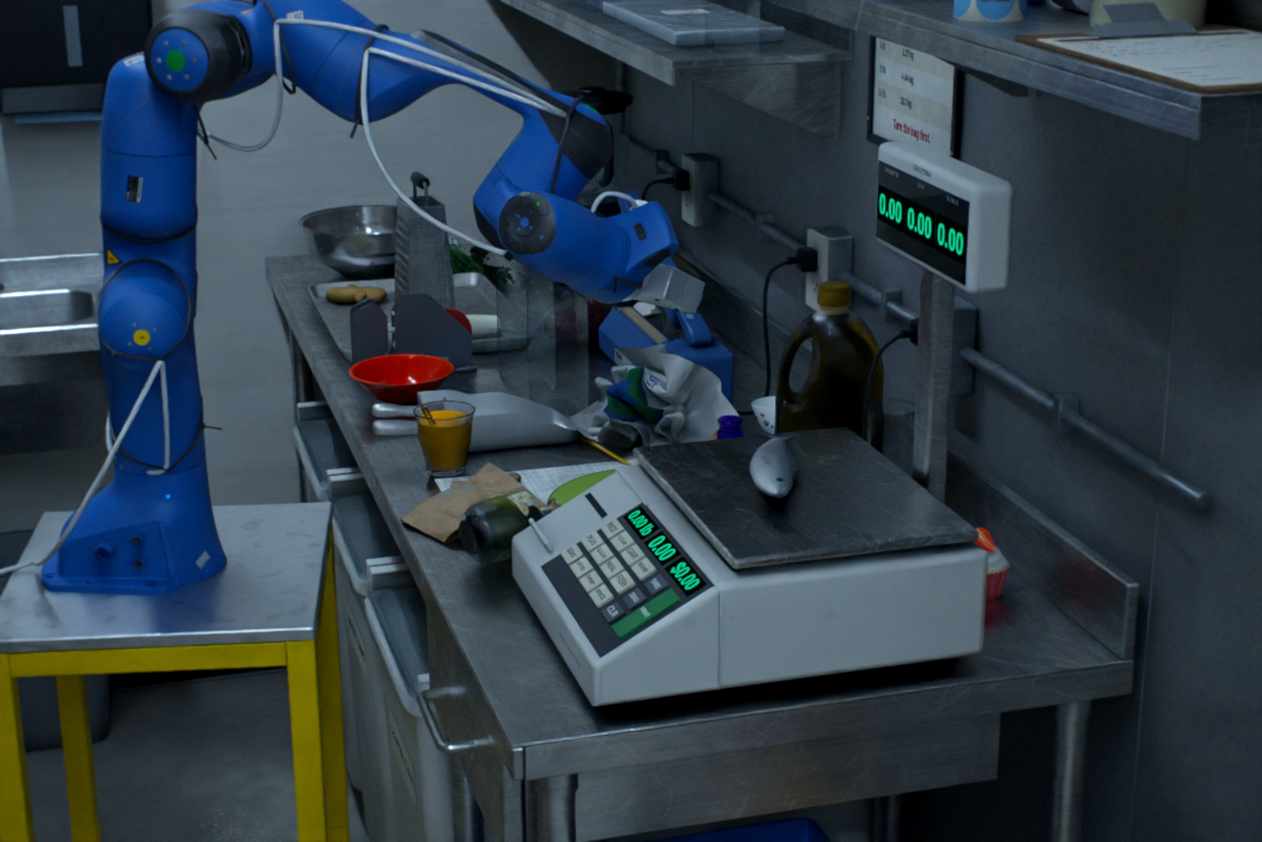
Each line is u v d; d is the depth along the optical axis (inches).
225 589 96.07
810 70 114.46
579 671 83.16
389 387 118.53
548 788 81.26
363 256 147.03
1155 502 85.27
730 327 133.26
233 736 156.68
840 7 88.01
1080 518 91.83
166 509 95.59
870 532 83.92
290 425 162.29
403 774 111.63
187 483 95.96
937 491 90.45
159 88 87.53
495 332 132.54
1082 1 80.01
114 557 96.04
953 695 84.51
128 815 145.05
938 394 88.96
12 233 151.58
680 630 81.22
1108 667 86.34
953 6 83.06
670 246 88.10
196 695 163.56
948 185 83.95
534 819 83.92
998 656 86.93
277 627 91.85
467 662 87.12
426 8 155.24
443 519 100.93
